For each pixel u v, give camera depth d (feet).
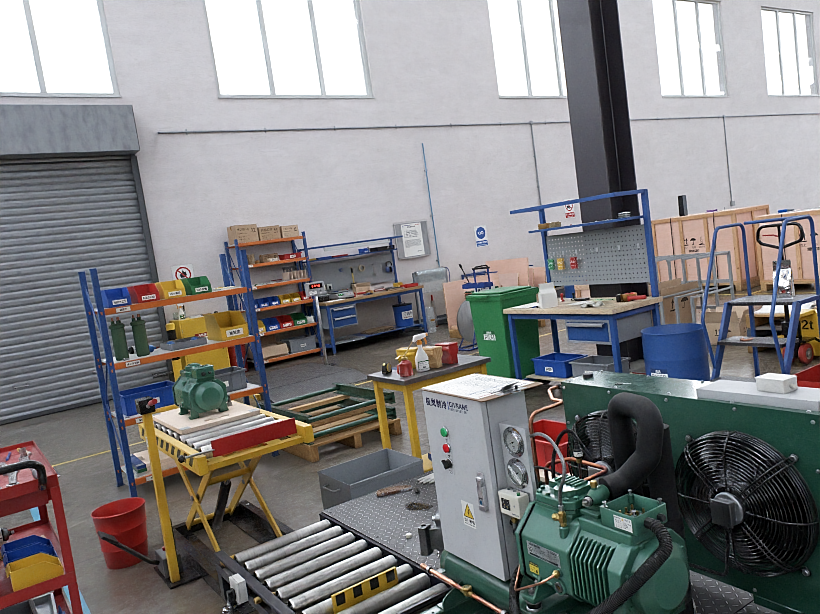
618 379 7.695
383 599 7.994
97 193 29.979
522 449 6.141
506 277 39.395
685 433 6.650
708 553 6.665
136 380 30.641
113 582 11.544
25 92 28.764
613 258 18.729
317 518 13.024
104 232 30.081
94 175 29.965
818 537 5.729
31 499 7.992
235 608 9.969
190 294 16.642
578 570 5.307
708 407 6.388
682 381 7.210
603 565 5.082
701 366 16.128
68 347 29.163
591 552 5.255
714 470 6.186
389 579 8.323
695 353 16.046
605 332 17.149
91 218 29.848
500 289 21.184
